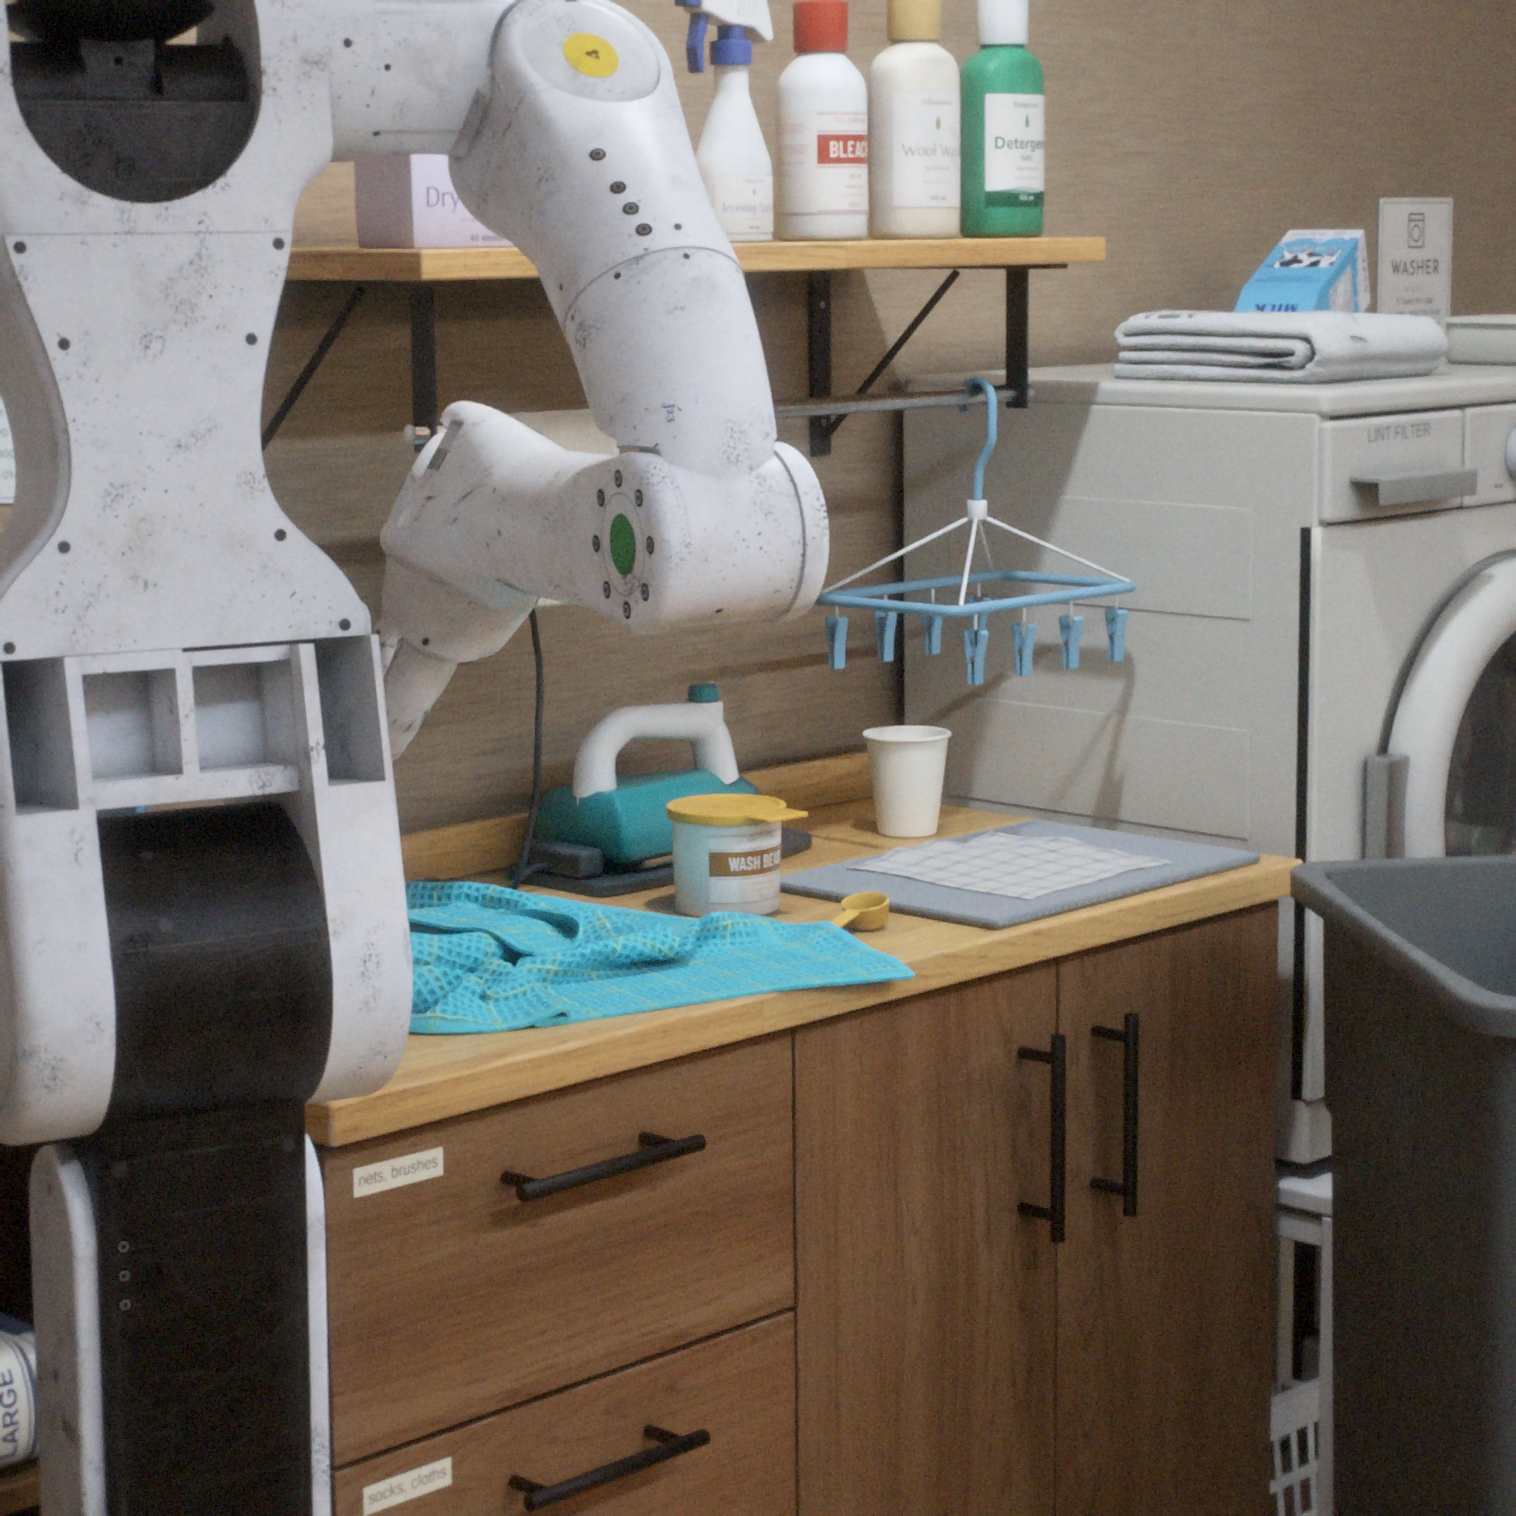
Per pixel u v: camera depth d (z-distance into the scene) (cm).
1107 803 300.5
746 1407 240.7
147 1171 160.5
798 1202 242.5
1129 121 335.0
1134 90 335.1
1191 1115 277.2
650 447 156.2
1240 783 289.7
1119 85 333.3
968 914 256.5
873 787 293.9
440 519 179.1
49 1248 164.5
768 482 156.7
